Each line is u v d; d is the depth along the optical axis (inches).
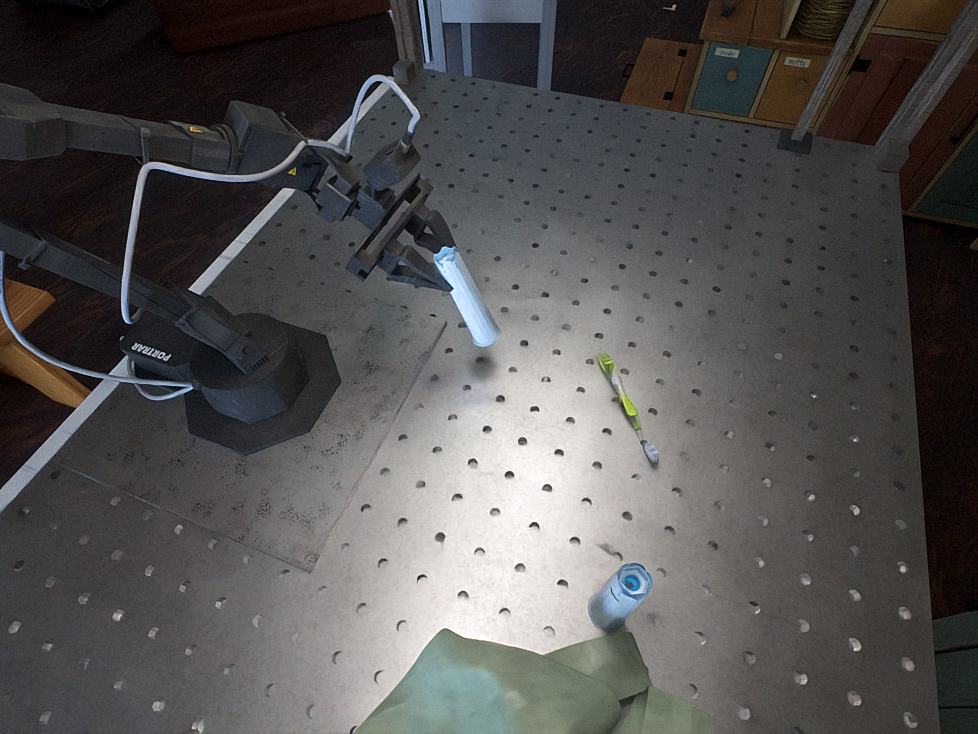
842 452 25.97
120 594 23.13
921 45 62.09
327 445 26.48
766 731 19.75
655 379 28.67
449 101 45.07
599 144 40.98
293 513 24.55
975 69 62.27
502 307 31.88
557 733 17.21
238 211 84.84
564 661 20.88
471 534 24.20
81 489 26.06
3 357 55.69
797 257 33.55
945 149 69.71
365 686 20.92
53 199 87.89
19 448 61.68
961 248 75.81
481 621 22.13
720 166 39.02
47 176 91.56
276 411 26.97
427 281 24.55
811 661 20.99
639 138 41.28
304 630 22.12
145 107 103.46
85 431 27.32
